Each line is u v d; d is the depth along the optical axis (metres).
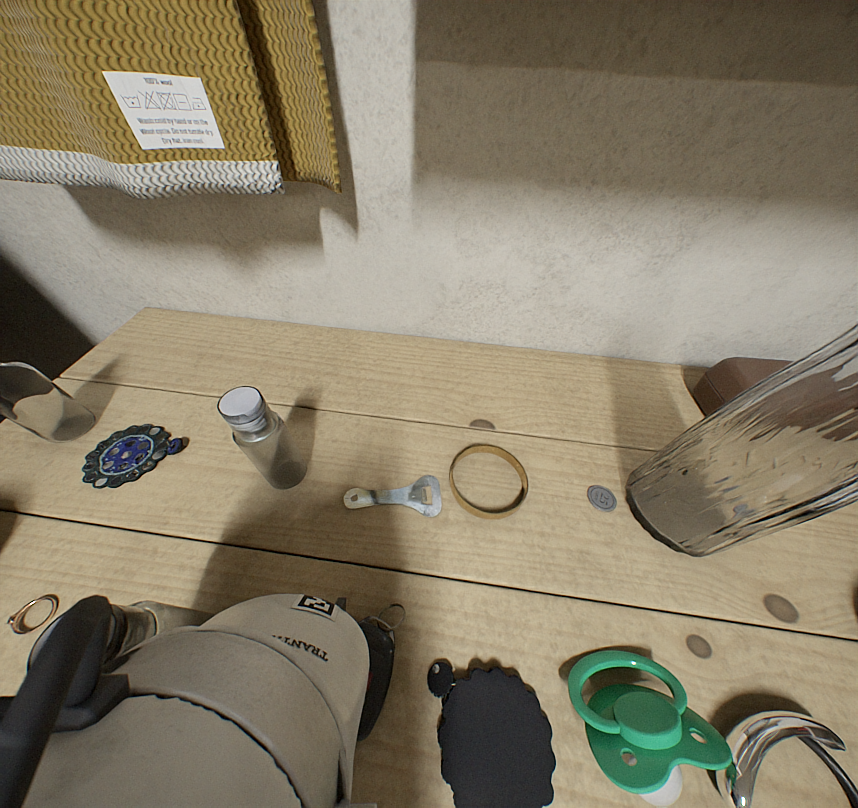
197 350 0.370
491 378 0.356
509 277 0.329
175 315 0.412
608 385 0.354
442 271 0.333
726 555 0.241
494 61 0.213
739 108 0.215
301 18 0.178
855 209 0.249
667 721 0.156
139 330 0.390
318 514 0.251
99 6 0.156
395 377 0.352
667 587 0.226
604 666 0.191
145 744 0.050
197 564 0.225
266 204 0.304
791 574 0.234
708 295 0.317
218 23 0.164
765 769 0.170
